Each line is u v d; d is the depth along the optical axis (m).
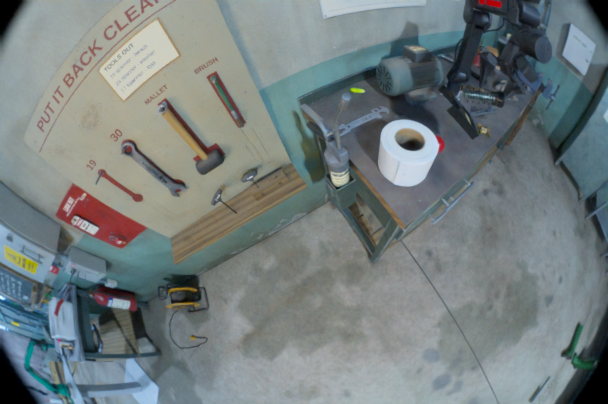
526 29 0.113
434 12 0.575
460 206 1.236
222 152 0.703
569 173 0.866
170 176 0.647
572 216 0.697
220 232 0.837
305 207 1.429
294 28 0.498
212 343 1.137
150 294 1.323
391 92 0.614
